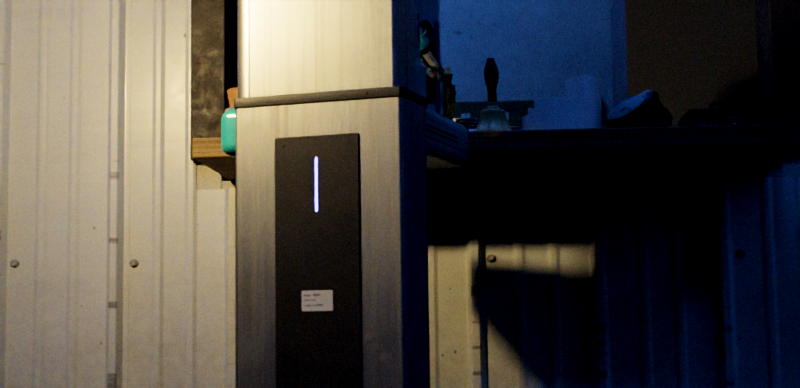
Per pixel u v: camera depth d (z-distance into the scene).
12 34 3.104
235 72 3.135
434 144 2.348
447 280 2.959
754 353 2.889
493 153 2.692
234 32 3.136
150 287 3.009
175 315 2.997
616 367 2.907
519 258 2.948
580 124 2.717
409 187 2.157
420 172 2.204
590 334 2.921
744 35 4.319
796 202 2.918
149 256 3.018
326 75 2.209
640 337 2.911
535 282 2.943
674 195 2.938
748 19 4.324
